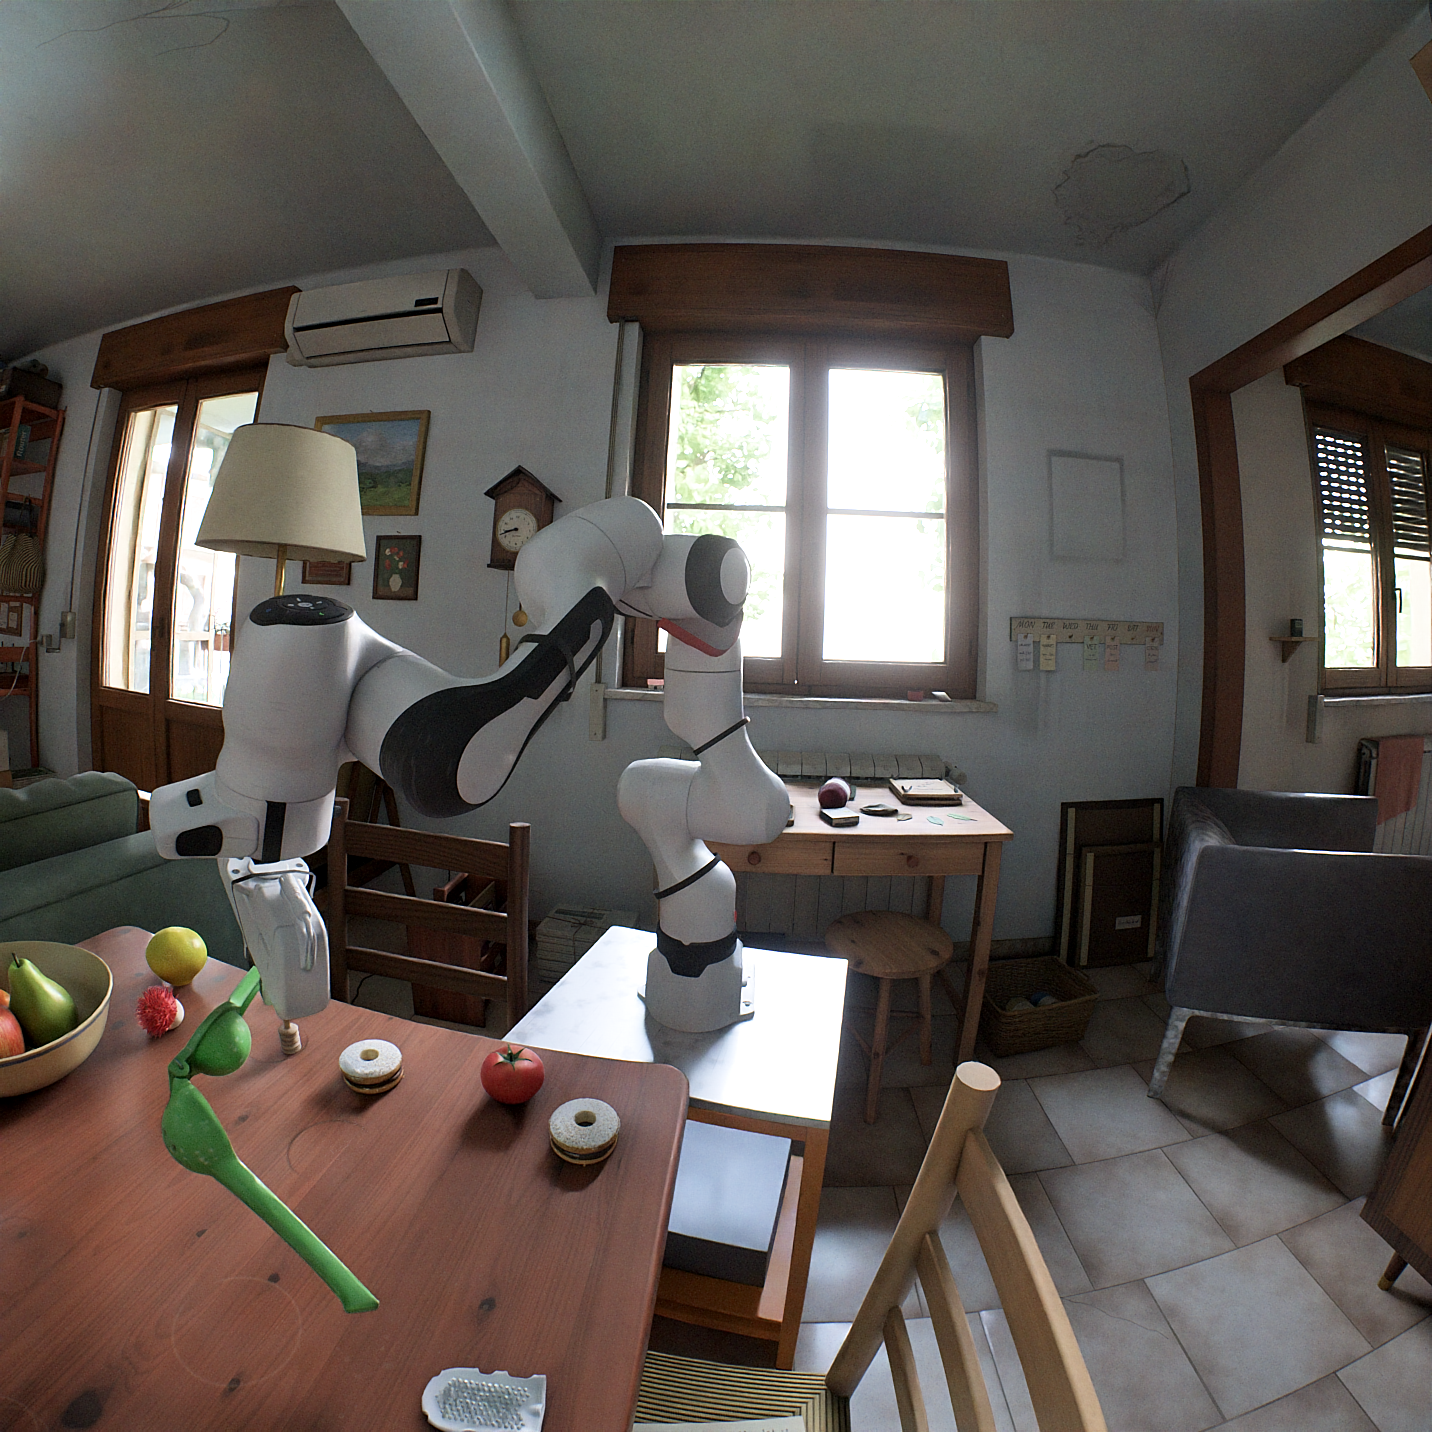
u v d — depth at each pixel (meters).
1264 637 1.941
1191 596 1.893
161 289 2.074
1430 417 1.881
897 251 2.025
